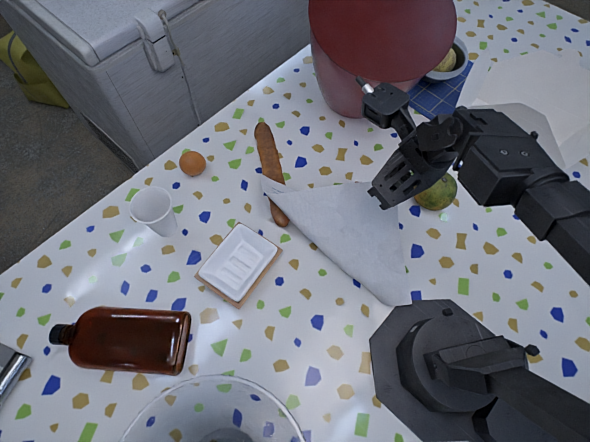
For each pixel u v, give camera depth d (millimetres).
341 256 621
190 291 634
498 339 463
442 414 540
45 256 663
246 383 452
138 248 670
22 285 639
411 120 460
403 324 599
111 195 721
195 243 674
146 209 646
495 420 498
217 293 595
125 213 703
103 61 877
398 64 599
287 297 629
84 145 1784
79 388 565
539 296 629
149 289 635
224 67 1209
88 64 847
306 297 629
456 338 519
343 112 768
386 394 552
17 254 1528
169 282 641
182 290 634
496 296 629
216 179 738
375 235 621
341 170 747
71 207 1629
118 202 714
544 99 743
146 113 1080
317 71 689
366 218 619
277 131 793
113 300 627
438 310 609
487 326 607
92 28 848
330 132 792
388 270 610
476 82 745
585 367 578
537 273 648
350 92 657
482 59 707
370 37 605
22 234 1569
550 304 623
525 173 297
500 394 384
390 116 443
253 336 600
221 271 624
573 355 586
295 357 585
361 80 465
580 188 289
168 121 1168
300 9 1320
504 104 625
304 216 626
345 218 619
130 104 1016
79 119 1859
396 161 471
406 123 451
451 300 617
